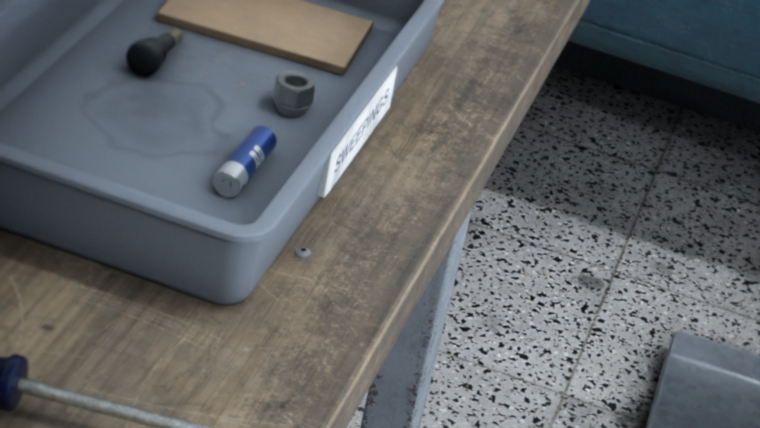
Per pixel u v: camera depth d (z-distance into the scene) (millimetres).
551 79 2821
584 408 2174
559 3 1083
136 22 950
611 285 2397
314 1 1007
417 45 957
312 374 755
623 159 2669
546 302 2335
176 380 734
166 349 748
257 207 836
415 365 1278
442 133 933
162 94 898
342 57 954
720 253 2517
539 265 2400
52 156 835
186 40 946
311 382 750
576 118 2738
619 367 2255
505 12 1059
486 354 2219
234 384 739
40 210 770
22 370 689
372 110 883
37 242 788
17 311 748
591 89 2822
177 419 690
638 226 2529
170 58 928
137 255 769
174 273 769
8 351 726
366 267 824
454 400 2135
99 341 743
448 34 1022
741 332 2372
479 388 2163
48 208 768
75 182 747
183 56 932
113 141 855
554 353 2250
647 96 2842
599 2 2130
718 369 2285
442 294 1236
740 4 2060
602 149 2680
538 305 2326
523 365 2217
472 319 2271
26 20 870
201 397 728
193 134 875
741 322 2391
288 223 803
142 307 767
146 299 772
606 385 2219
